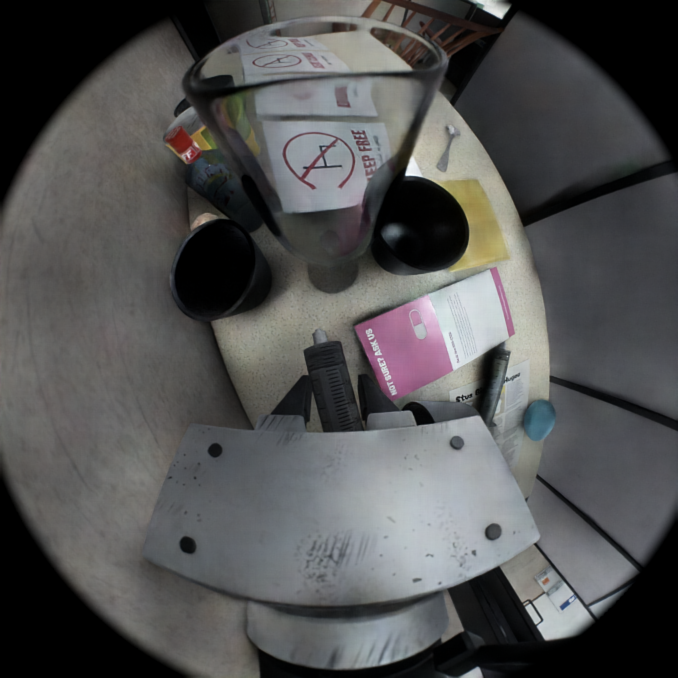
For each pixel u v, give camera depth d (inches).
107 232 2.97
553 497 34.65
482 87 16.94
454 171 8.32
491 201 8.63
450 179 8.39
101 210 2.49
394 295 9.02
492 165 8.28
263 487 2.11
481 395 9.91
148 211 4.91
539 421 8.60
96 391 2.42
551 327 36.63
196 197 7.72
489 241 8.63
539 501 41.50
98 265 2.79
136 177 3.74
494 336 8.91
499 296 8.68
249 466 2.34
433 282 9.04
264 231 8.32
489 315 8.76
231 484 2.06
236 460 2.39
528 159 22.42
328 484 2.25
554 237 27.22
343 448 2.74
